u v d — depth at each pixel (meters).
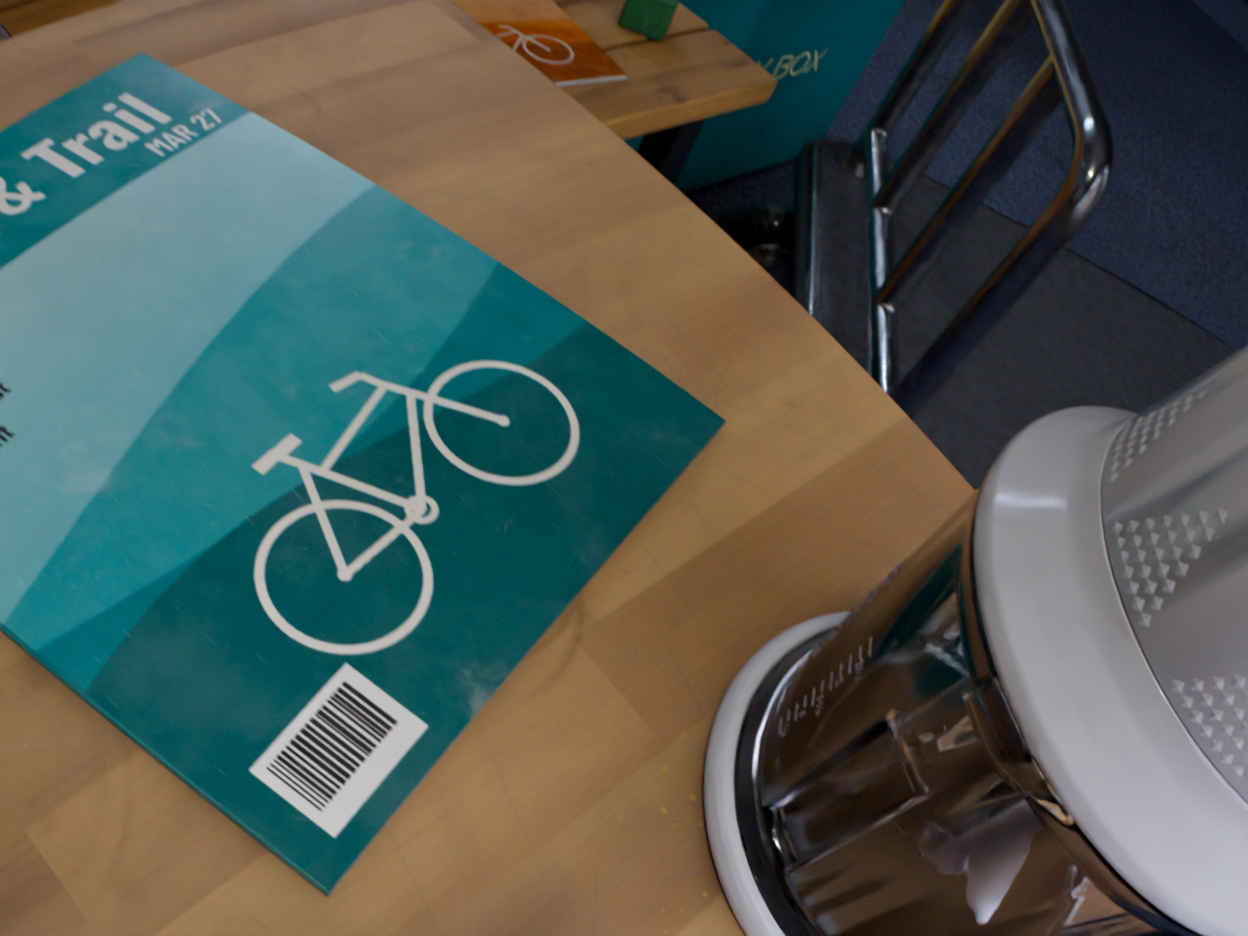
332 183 0.328
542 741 0.289
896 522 0.349
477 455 0.306
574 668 0.298
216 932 0.251
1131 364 1.173
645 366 0.335
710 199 1.472
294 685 0.270
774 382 0.355
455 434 0.306
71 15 0.712
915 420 1.010
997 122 1.838
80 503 0.269
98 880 0.247
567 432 0.317
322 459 0.292
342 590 0.281
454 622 0.287
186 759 0.257
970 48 1.944
